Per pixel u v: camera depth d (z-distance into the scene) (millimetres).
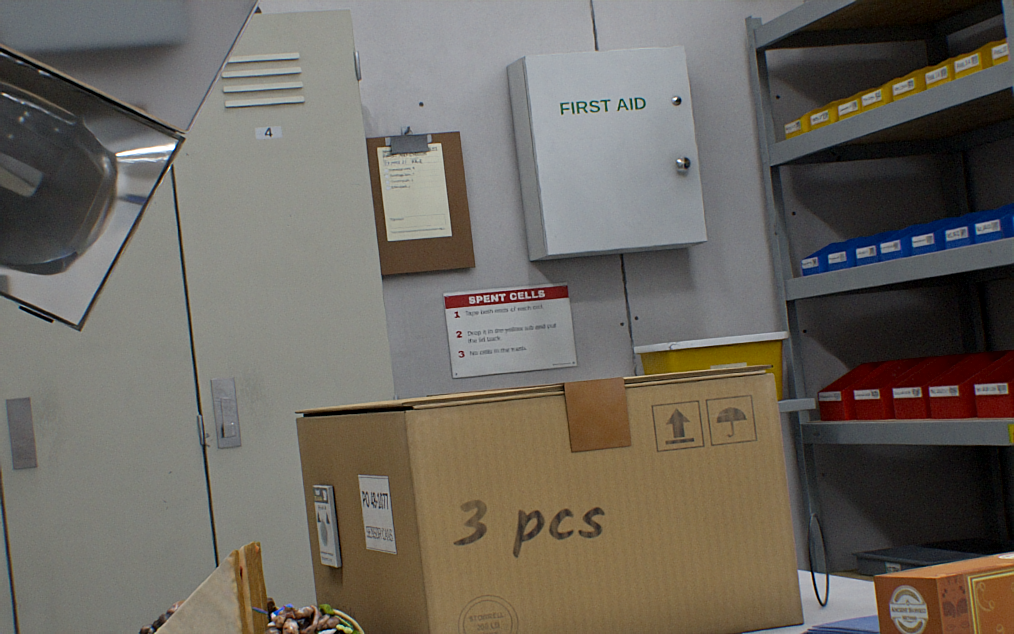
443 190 4711
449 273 4729
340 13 4209
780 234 4856
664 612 1676
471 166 4752
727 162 4891
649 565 1675
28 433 4029
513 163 4774
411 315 4704
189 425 4102
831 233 4942
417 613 1649
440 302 4721
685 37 4882
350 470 1816
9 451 4022
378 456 1715
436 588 1625
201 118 4136
